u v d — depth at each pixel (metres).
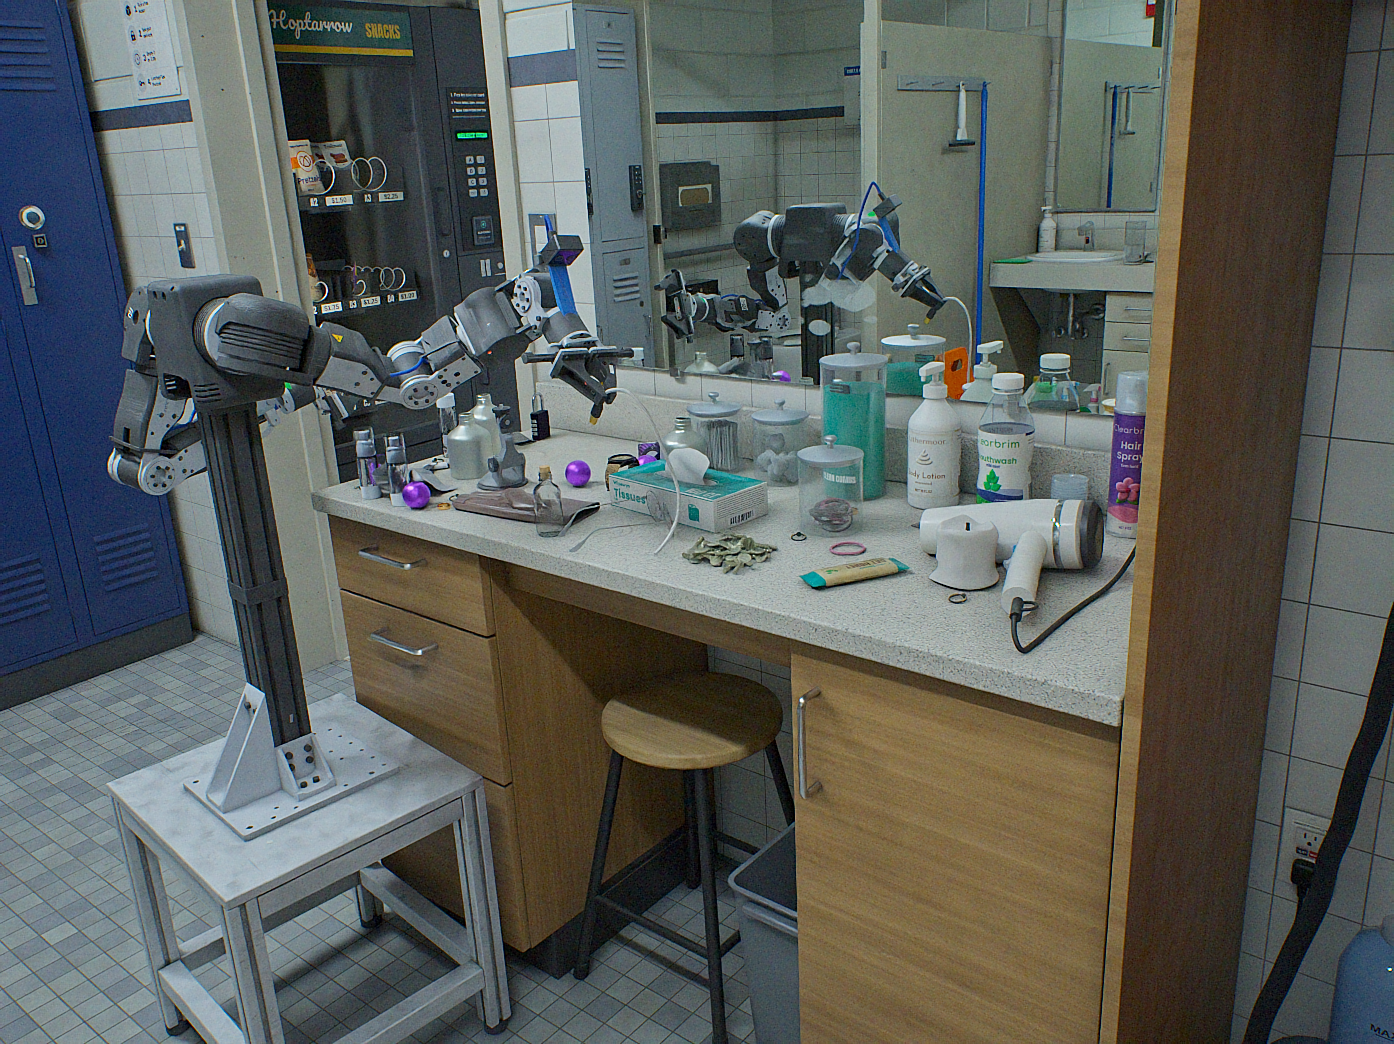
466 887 1.799
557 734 1.891
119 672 3.331
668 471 1.716
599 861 1.926
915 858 1.318
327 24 3.188
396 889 2.037
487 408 2.080
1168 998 1.341
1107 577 1.372
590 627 1.913
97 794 2.676
